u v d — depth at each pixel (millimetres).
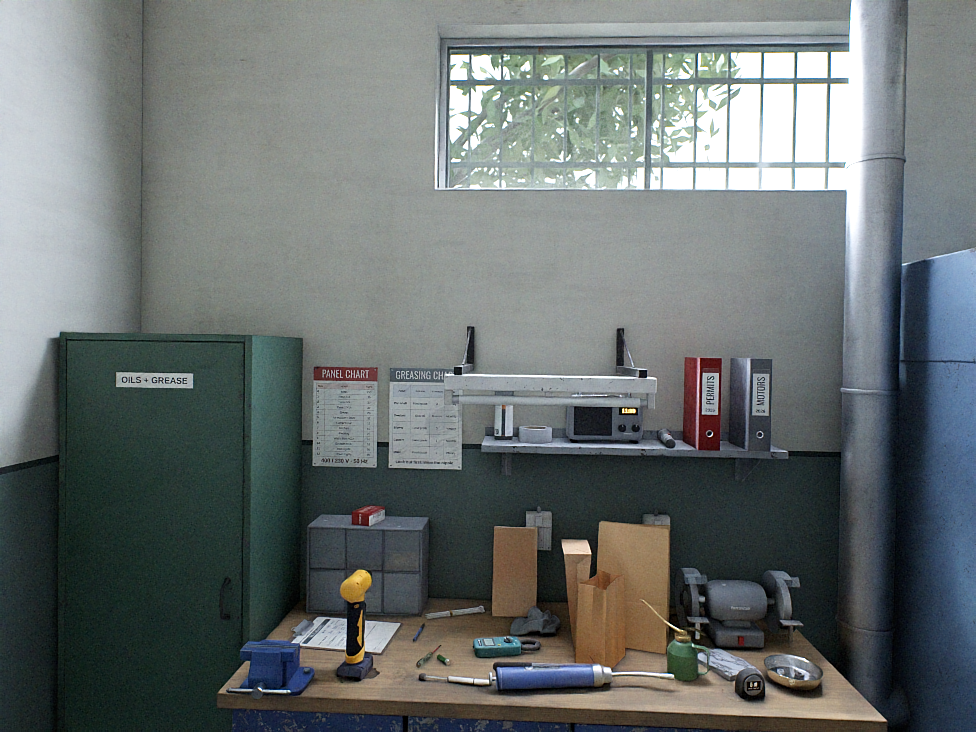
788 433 2311
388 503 2386
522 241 2349
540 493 2358
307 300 2391
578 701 1684
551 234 2343
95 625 1973
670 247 2323
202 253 2408
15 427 1830
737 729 1633
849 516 1970
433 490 2377
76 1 2051
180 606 1958
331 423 2387
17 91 1819
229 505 1947
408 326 2374
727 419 2321
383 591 2220
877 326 1917
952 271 1759
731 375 2260
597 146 2506
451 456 2366
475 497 2370
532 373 2353
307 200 2386
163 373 1951
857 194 1953
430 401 2367
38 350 1913
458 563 2376
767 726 1629
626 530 2045
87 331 2127
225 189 2400
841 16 2282
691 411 2177
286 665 1710
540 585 2362
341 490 2394
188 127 2404
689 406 2204
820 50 2394
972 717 1661
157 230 2415
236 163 2397
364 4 2365
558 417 2351
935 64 2269
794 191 2296
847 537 1976
